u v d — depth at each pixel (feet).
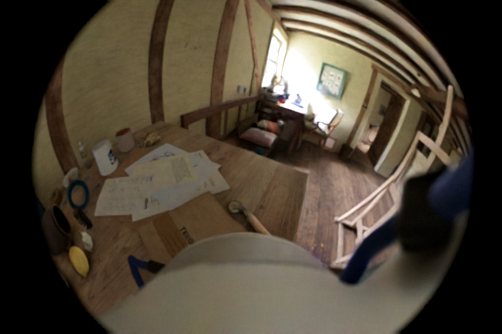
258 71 5.051
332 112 6.849
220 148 1.743
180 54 1.831
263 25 3.481
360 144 12.662
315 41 5.679
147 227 0.752
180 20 1.248
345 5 1.247
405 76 3.276
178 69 2.016
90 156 1.043
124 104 1.375
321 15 2.577
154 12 0.707
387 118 7.612
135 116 1.679
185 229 0.837
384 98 9.571
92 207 0.645
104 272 0.329
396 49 1.761
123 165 1.153
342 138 8.485
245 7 2.160
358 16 1.567
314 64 6.671
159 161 1.326
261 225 0.945
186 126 2.770
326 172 6.836
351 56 5.232
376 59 4.018
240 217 1.033
